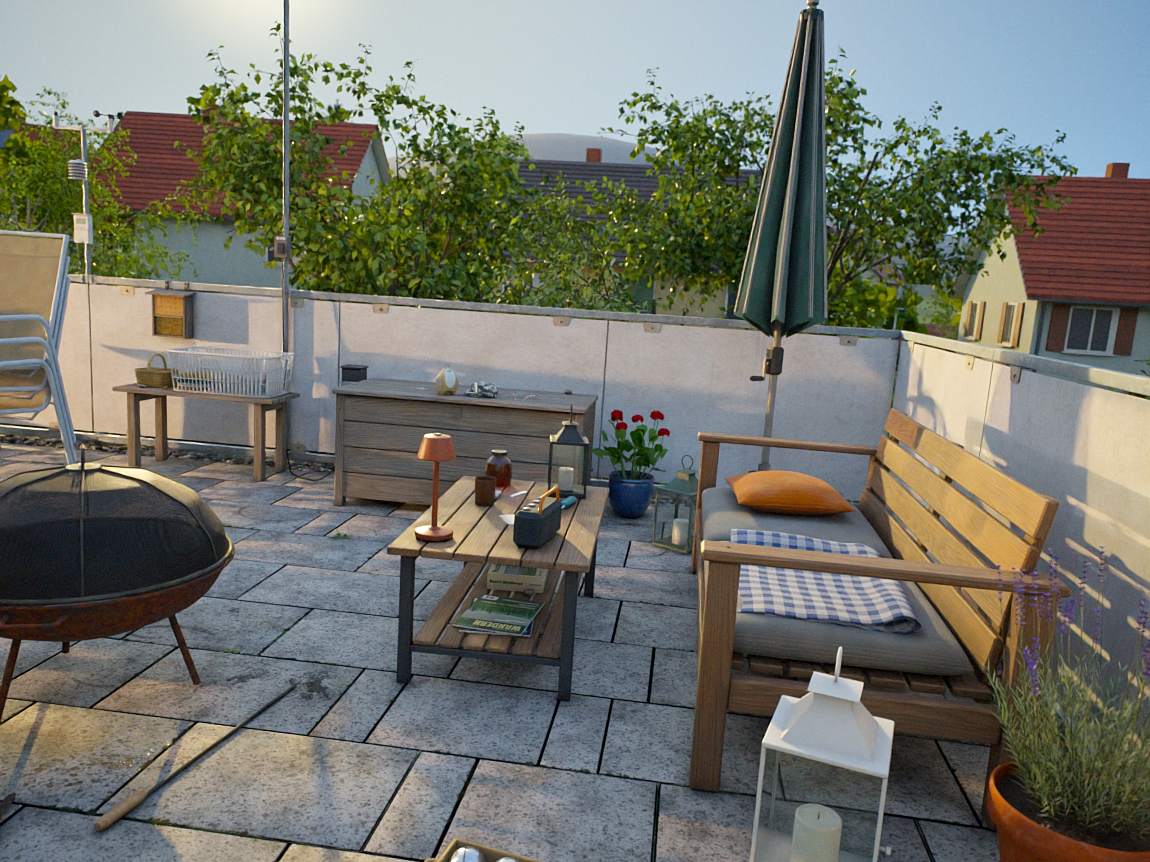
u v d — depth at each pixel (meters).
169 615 2.230
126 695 2.376
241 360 4.990
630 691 2.573
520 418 4.172
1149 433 2.111
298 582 3.289
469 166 11.706
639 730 2.353
